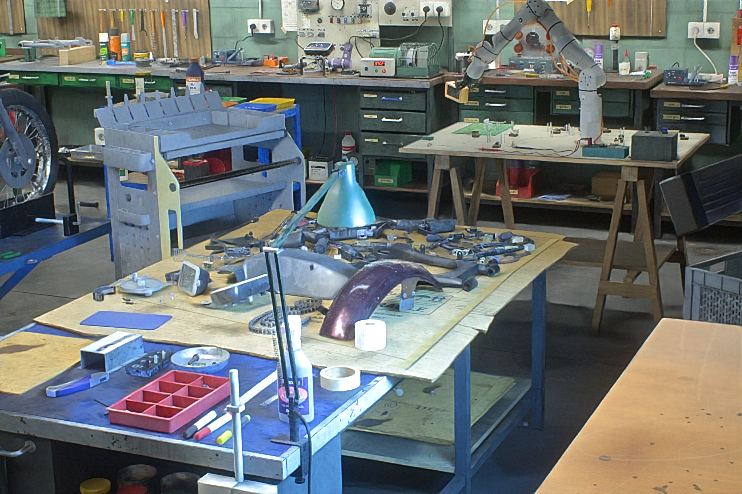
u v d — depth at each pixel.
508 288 3.864
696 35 7.381
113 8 9.008
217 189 5.377
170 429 2.864
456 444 3.906
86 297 3.860
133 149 4.975
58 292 6.497
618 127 7.746
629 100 7.176
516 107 7.450
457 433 3.895
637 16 7.523
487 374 4.707
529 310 6.024
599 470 0.277
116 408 2.953
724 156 7.529
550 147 5.684
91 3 9.073
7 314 6.157
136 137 4.946
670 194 2.074
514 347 5.526
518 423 4.716
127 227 5.109
